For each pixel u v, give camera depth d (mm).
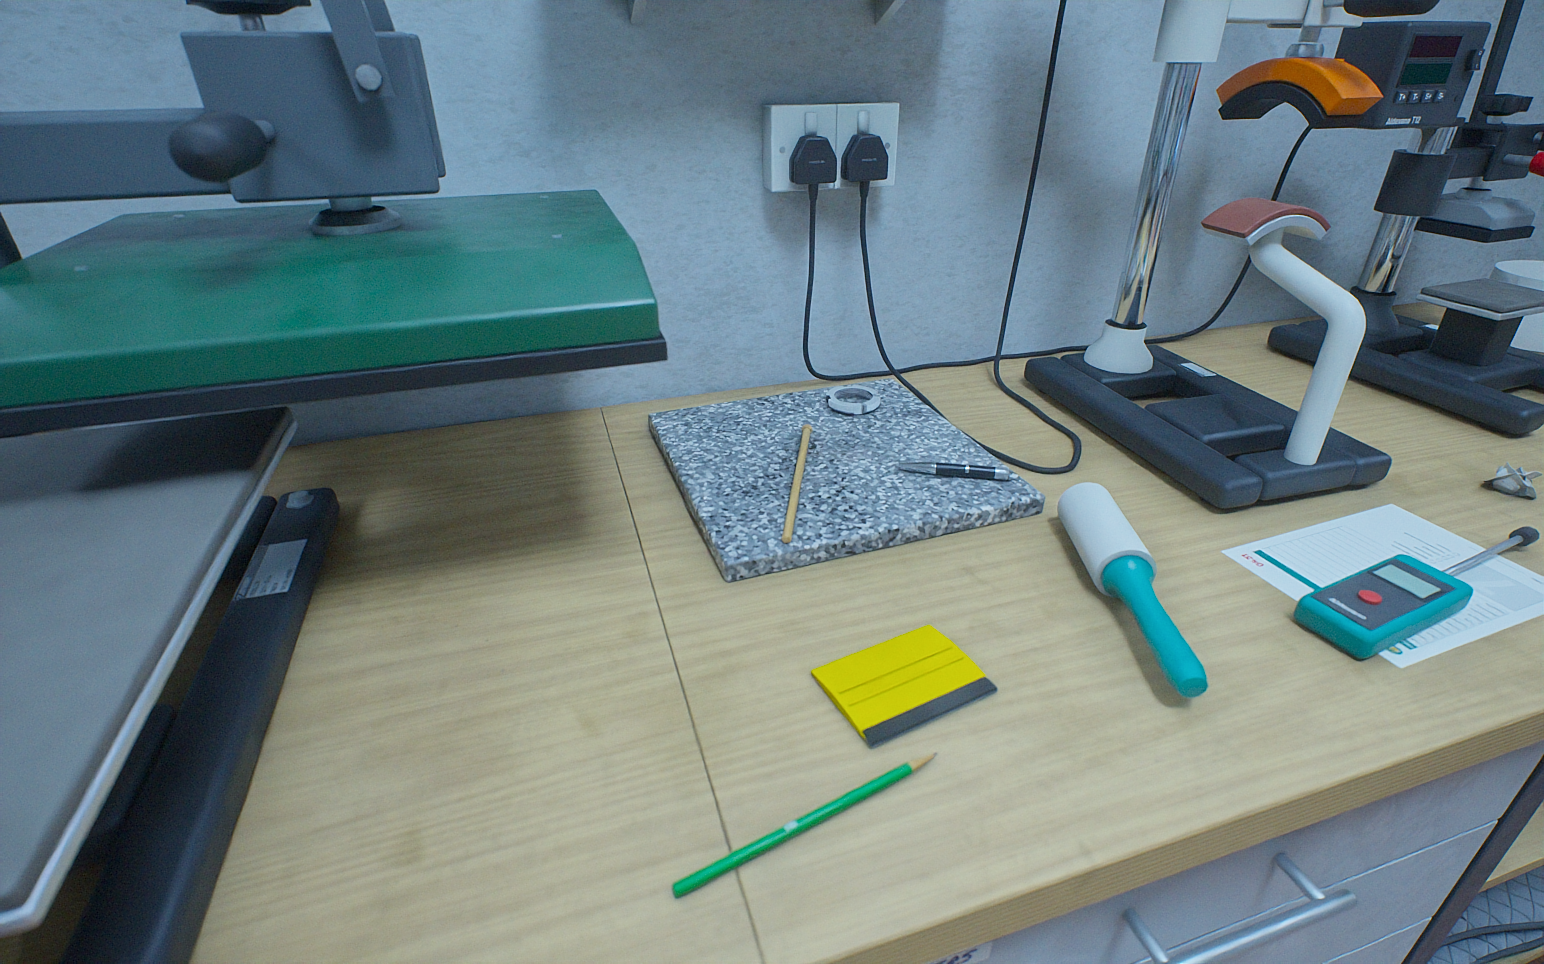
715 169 838
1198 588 603
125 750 296
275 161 493
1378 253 998
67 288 427
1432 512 700
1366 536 665
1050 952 498
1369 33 827
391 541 662
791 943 365
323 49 475
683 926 372
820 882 391
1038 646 545
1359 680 515
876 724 476
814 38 809
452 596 596
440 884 391
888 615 575
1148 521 688
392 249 499
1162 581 611
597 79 764
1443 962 918
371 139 504
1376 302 1013
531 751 464
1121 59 927
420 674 522
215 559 399
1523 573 618
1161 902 516
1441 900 704
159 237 532
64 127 465
